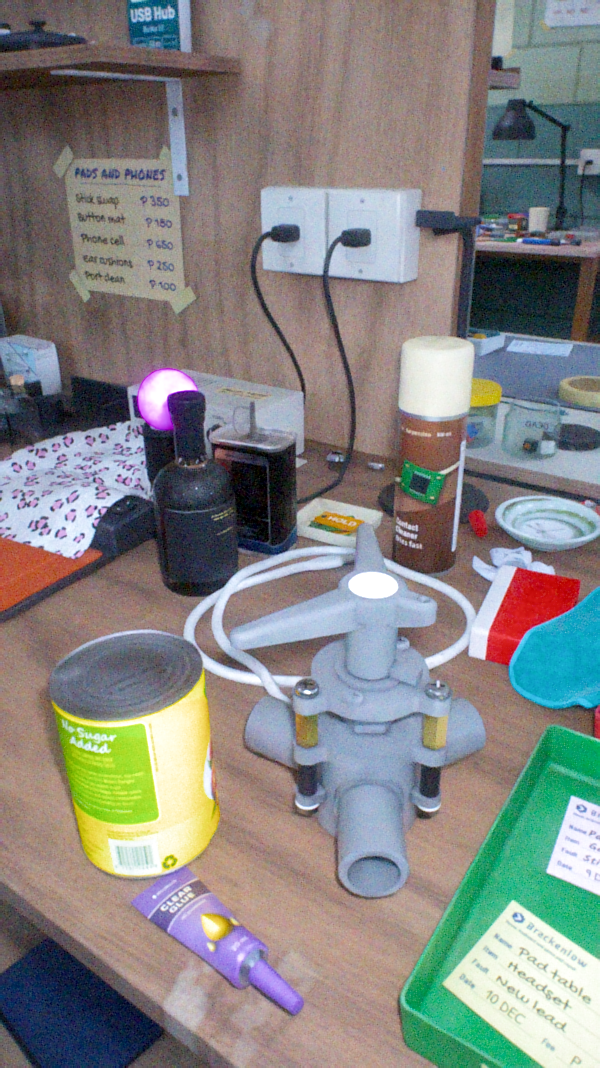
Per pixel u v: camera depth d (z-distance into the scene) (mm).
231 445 670
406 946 365
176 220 978
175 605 637
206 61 807
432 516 646
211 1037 329
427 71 740
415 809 424
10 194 1145
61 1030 878
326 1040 328
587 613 557
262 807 443
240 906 386
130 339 1112
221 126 894
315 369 944
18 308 1234
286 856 412
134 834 384
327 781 408
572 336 2765
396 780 398
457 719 439
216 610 614
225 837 424
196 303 1015
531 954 358
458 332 751
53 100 1028
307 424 983
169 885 393
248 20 826
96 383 1095
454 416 611
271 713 445
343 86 793
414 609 362
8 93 1071
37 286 1187
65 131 1036
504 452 937
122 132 981
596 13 2828
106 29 936
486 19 717
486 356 1337
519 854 410
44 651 581
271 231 810
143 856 390
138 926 376
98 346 1157
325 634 364
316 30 787
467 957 357
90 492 728
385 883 373
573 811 434
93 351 1168
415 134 769
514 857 408
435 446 618
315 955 362
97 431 952
